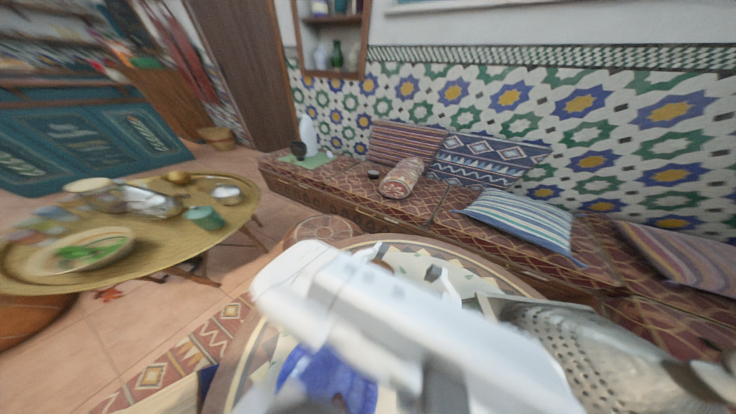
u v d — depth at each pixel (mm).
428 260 512
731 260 571
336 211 1241
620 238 776
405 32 819
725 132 599
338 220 931
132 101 1441
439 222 815
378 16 826
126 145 1561
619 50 589
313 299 74
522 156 849
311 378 297
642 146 709
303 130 1150
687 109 603
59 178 1370
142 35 1801
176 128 2314
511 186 1067
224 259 1006
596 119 718
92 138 1392
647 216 854
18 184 1252
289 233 857
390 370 80
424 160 1123
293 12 976
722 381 113
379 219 1034
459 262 513
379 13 817
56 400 564
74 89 1226
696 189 718
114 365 635
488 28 692
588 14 573
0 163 1161
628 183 805
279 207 1412
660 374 132
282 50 1169
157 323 744
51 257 479
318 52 1108
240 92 1695
